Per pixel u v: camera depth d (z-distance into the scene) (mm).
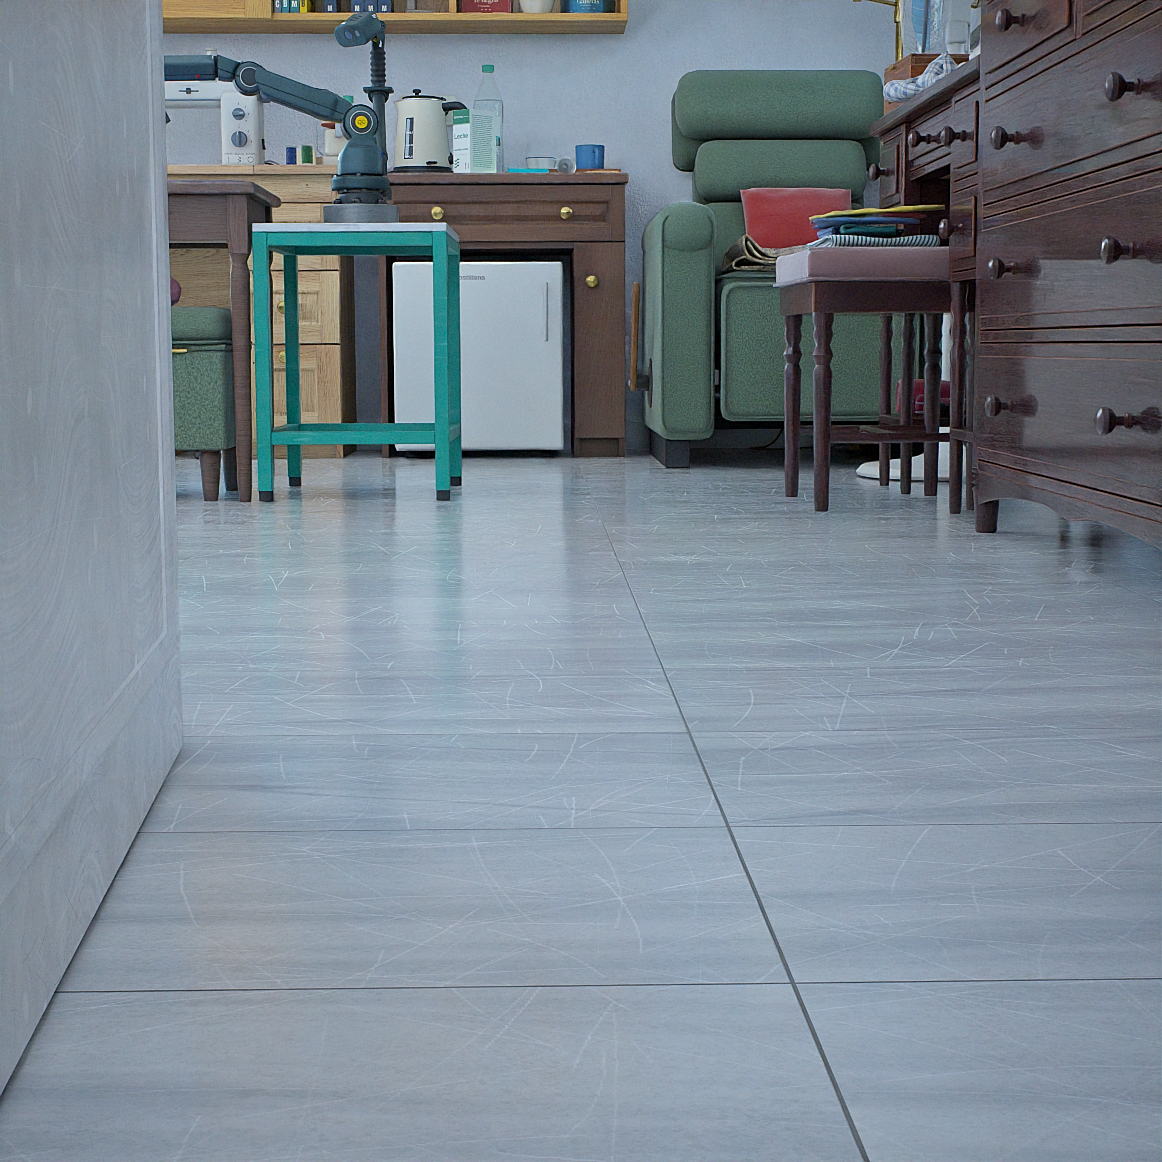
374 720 1564
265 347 3722
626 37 5523
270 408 3739
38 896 847
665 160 5565
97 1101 776
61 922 903
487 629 2063
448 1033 852
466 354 5110
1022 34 2750
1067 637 1994
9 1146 733
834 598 2305
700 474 4516
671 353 4657
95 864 1007
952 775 1358
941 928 1003
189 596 2343
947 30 4291
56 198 919
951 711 1594
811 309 3460
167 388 1315
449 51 5514
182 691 1698
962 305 3401
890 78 3994
